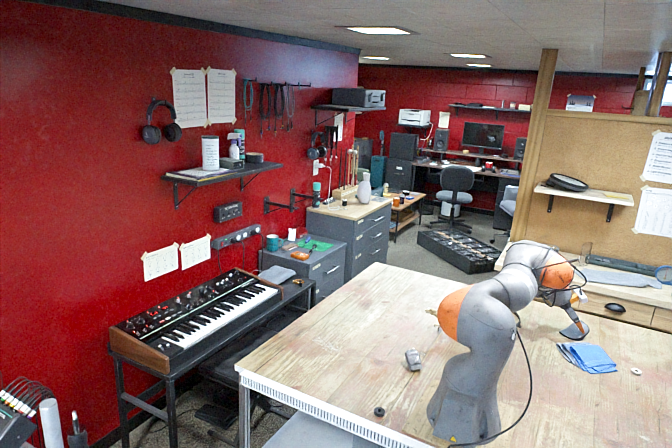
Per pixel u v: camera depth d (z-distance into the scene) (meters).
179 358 1.962
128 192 2.149
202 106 2.449
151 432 2.428
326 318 2.179
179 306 2.261
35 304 1.864
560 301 2.028
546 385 1.777
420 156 6.871
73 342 2.045
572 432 1.540
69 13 1.768
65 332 2.002
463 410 1.400
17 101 1.667
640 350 2.059
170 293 2.501
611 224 2.908
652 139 2.705
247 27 2.601
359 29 2.330
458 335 1.419
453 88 6.727
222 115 2.593
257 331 2.535
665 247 2.801
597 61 3.754
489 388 1.436
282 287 2.586
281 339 1.985
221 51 2.497
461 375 1.441
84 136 1.912
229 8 1.864
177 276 2.523
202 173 2.311
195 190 2.520
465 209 7.056
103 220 2.062
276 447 2.080
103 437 2.282
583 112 2.830
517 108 6.390
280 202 3.262
